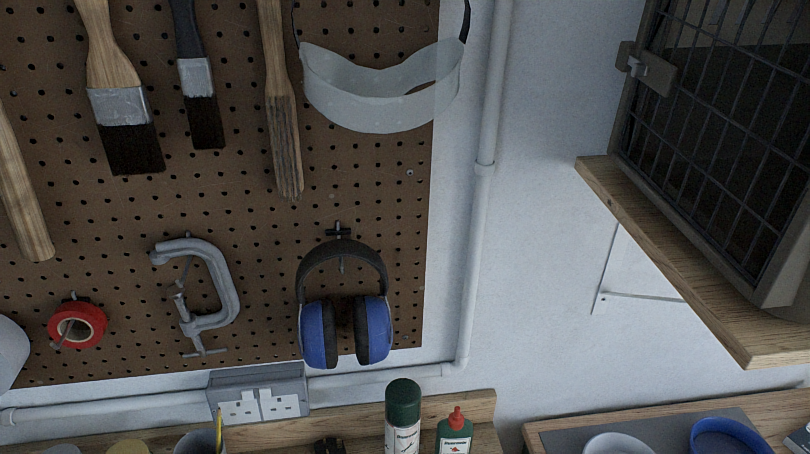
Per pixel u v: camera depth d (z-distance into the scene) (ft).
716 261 1.578
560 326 2.907
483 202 2.264
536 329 2.893
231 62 1.778
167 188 2.004
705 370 3.347
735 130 2.228
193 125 1.790
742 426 3.115
